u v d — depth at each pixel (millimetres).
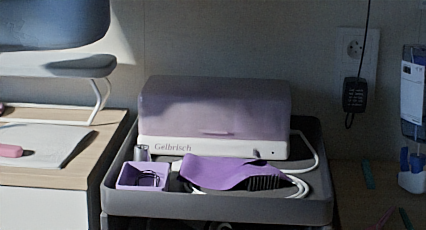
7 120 1250
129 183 1090
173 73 1332
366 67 1289
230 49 1307
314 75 1311
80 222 1073
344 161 1339
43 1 991
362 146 1352
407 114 1166
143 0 1288
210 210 997
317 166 1165
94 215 1107
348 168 1307
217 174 1120
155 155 1207
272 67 1312
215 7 1282
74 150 1121
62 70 1201
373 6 1257
